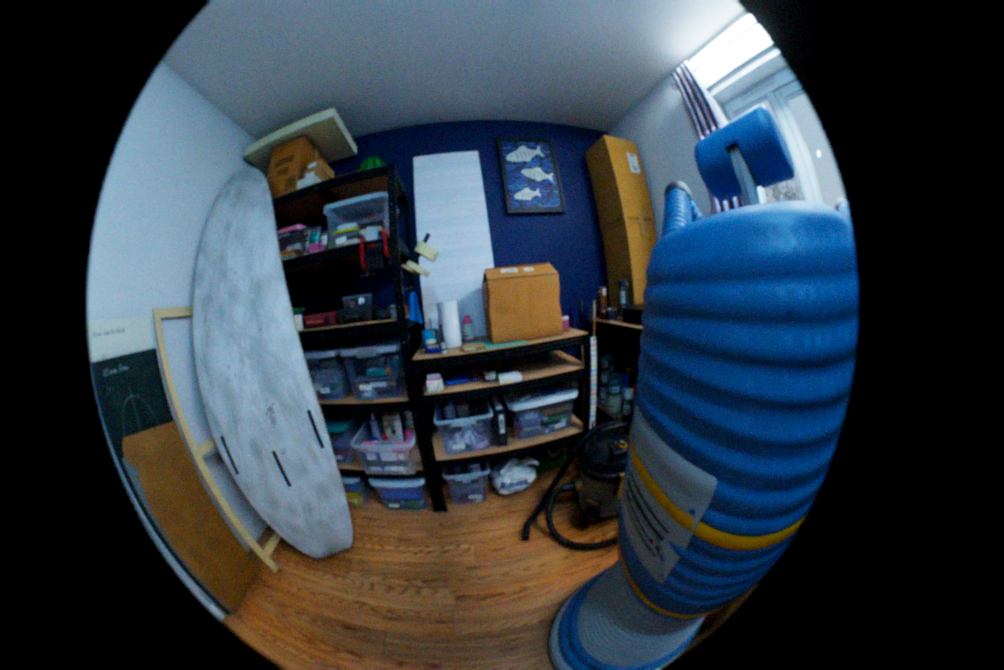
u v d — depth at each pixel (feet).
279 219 4.140
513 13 2.168
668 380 0.724
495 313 4.125
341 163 5.104
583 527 2.840
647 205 4.670
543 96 4.433
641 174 4.640
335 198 4.215
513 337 4.132
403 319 3.691
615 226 5.018
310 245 3.551
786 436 0.168
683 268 0.652
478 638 1.209
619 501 2.697
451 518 3.656
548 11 2.037
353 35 2.131
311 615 1.019
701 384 0.527
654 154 4.197
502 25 2.451
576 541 2.642
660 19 1.350
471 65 3.450
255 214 2.972
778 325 0.264
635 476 0.861
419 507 3.874
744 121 0.409
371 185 4.152
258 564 1.441
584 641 0.636
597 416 5.892
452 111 4.906
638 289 4.706
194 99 1.094
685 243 0.659
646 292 1.001
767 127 0.272
